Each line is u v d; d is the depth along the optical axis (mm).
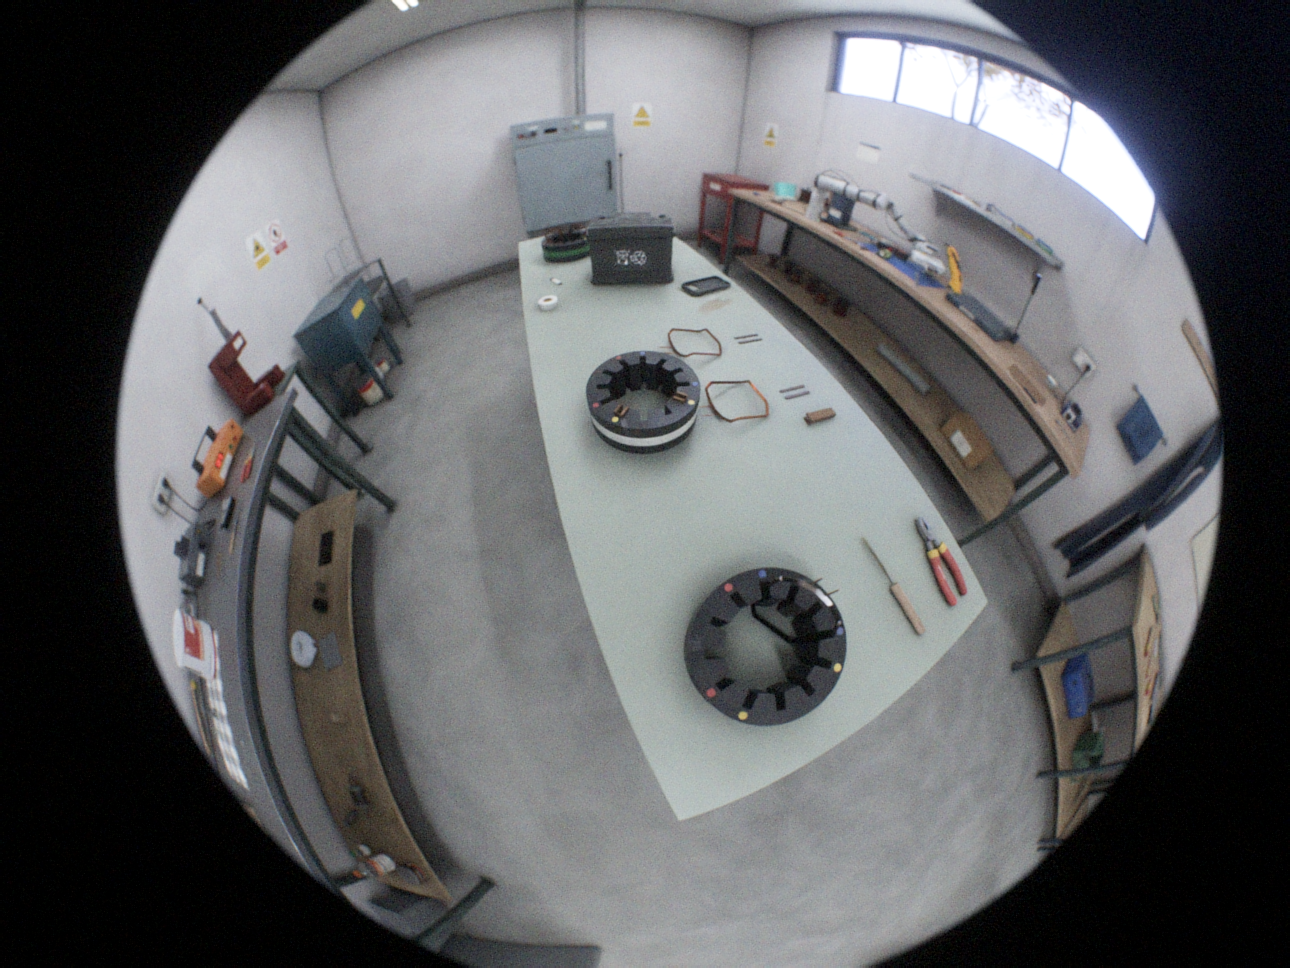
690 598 430
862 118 1226
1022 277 918
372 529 1289
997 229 917
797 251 2621
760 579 379
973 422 1411
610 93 1710
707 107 2044
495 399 1816
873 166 1444
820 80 1223
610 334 757
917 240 1230
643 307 834
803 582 349
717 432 595
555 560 1305
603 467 544
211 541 301
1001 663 937
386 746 696
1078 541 858
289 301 1021
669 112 2030
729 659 382
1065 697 535
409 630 1046
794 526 495
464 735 834
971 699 869
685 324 791
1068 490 954
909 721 880
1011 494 1298
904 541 478
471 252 2572
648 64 1503
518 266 2940
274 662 522
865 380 2060
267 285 760
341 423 1312
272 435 557
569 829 654
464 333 2236
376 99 727
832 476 551
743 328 795
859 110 1191
